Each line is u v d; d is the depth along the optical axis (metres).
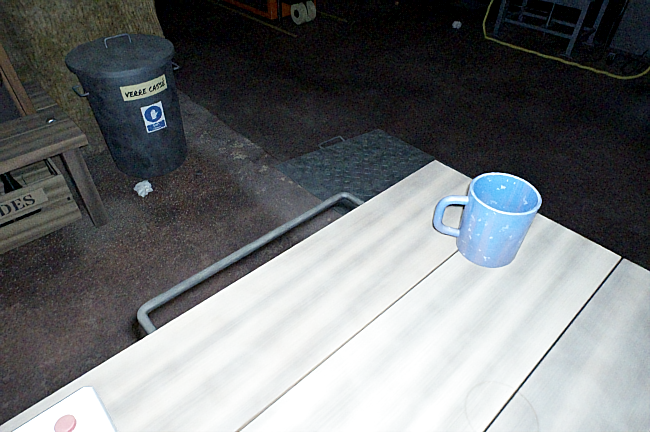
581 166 2.246
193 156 2.145
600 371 0.431
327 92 2.880
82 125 2.060
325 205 0.649
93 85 1.693
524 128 2.538
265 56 3.346
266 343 0.453
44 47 1.796
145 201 1.878
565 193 2.074
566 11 4.274
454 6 4.378
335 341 0.455
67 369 1.284
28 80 1.816
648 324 0.474
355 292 0.505
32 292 1.500
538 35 3.745
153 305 0.509
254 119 2.599
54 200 1.667
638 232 1.871
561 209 1.984
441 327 0.469
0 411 1.190
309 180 1.989
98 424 0.351
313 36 3.692
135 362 0.436
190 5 4.348
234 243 1.688
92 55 1.689
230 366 0.433
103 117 1.798
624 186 2.118
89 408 0.361
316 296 0.500
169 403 0.404
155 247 1.668
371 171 2.105
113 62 1.649
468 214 0.513
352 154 2.227
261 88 2.920
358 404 0.405
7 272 1.569
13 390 1.235
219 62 3.252
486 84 2.990
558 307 0.490
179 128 1.994
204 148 2.200
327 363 0.436
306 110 2.688
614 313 0.484
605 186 2.117
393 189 0.653
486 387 0.418
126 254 1.639
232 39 3.624
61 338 1.363
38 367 1.288
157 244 1.680
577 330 0.467
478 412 0.400
